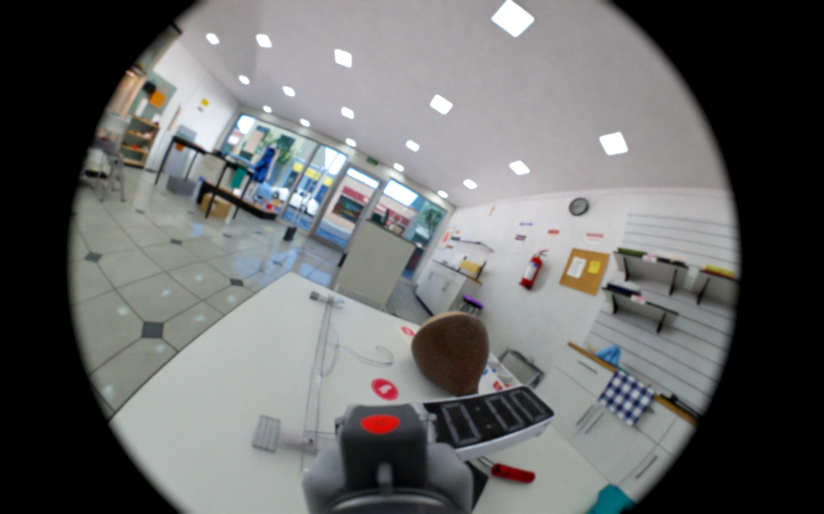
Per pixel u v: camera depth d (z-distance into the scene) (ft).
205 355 0.336
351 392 0.586
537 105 3.298
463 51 2.780
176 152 5.855
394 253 6.178
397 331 1.330
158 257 1.985
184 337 1.477
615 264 3.317
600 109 2.022
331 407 0.475
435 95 4.966
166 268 2.028
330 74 5.187
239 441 0.206
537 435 0.356
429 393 0.778
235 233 6.028
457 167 9.435
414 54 3.422
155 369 0.770
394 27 2.541
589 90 1.824
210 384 0.277
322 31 2.822
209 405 0.227
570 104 2.559
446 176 11.213
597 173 3.825
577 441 1.601
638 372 1.704
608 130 2.317
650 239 2.311
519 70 2.578
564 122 3.202
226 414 0.243
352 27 2.669
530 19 1.120
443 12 1.763
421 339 0.859
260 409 0.325
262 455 0.211
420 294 12.133
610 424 1.274
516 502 0.227
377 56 3.832
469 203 13.551
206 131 7.756
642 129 1.434
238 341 0.483
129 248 1.299
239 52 3.254
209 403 0.232
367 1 1.700
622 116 1.668
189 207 4.911
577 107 2.485
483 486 0.282
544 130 3.972
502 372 1.251
